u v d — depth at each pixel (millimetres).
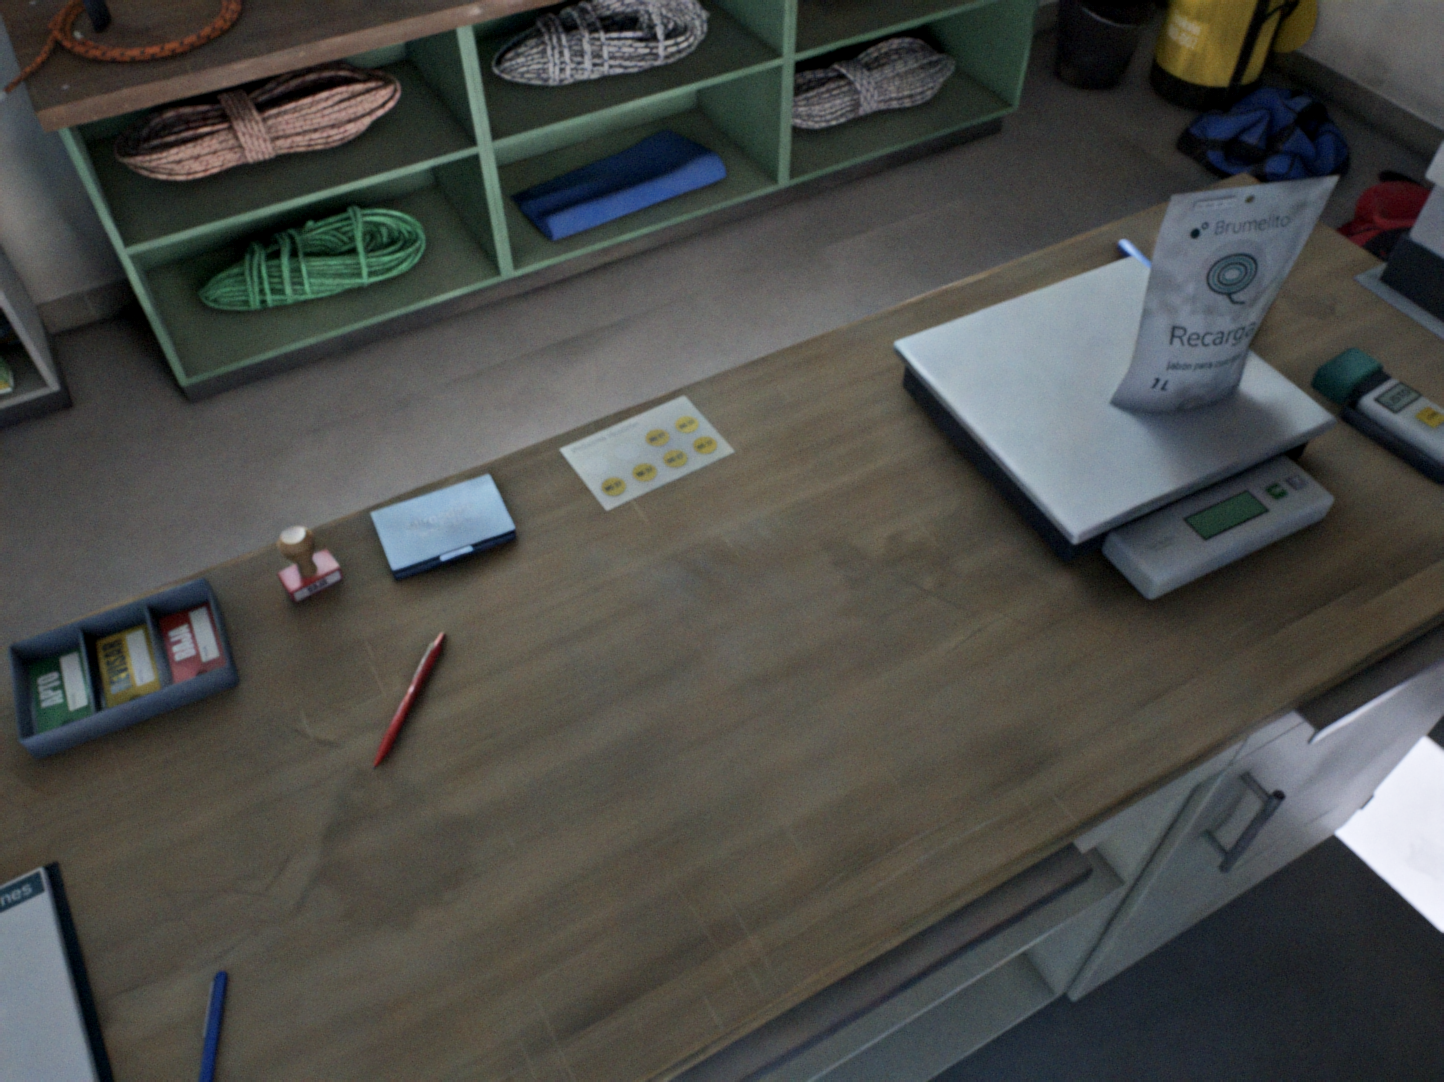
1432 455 1158
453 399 2564
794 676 1018
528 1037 822
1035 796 941
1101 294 1251
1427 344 1299
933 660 1028
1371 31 3175
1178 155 3180
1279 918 1796
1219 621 1053
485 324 2730
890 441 1204
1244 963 1751
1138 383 1110
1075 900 1324
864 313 2749
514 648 1038
